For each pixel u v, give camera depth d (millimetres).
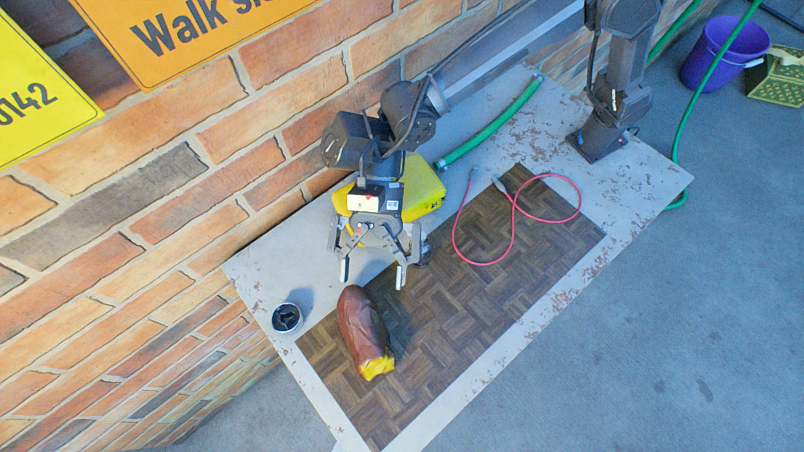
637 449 1240
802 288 1457
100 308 610
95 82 388
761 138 1770
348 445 570
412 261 576
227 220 664
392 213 562
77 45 358
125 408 879
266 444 1277
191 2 354
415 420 582
